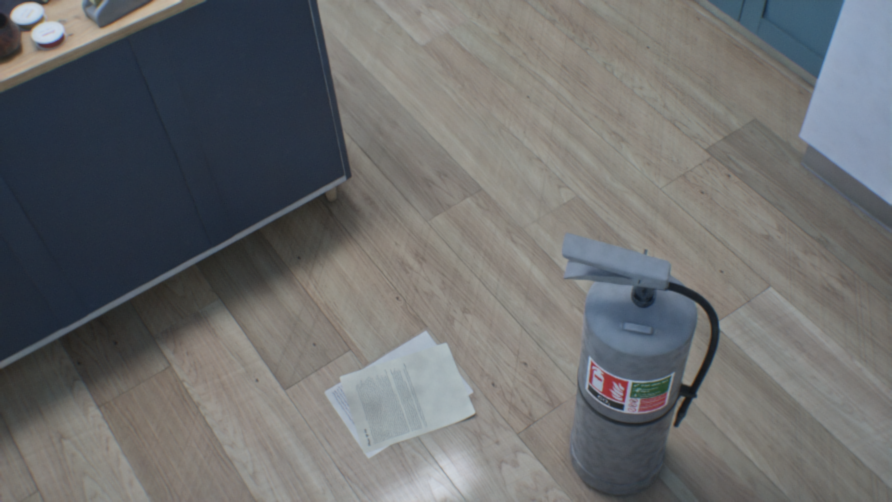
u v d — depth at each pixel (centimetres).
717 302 260.2
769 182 282.5
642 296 181.8
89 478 241.1
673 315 186.0
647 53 315.6
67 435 248.2
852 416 239.7
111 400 253.2
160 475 240.4
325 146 265.2
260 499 235.3
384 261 273.8
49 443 247.2
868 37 236.5
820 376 246.2
